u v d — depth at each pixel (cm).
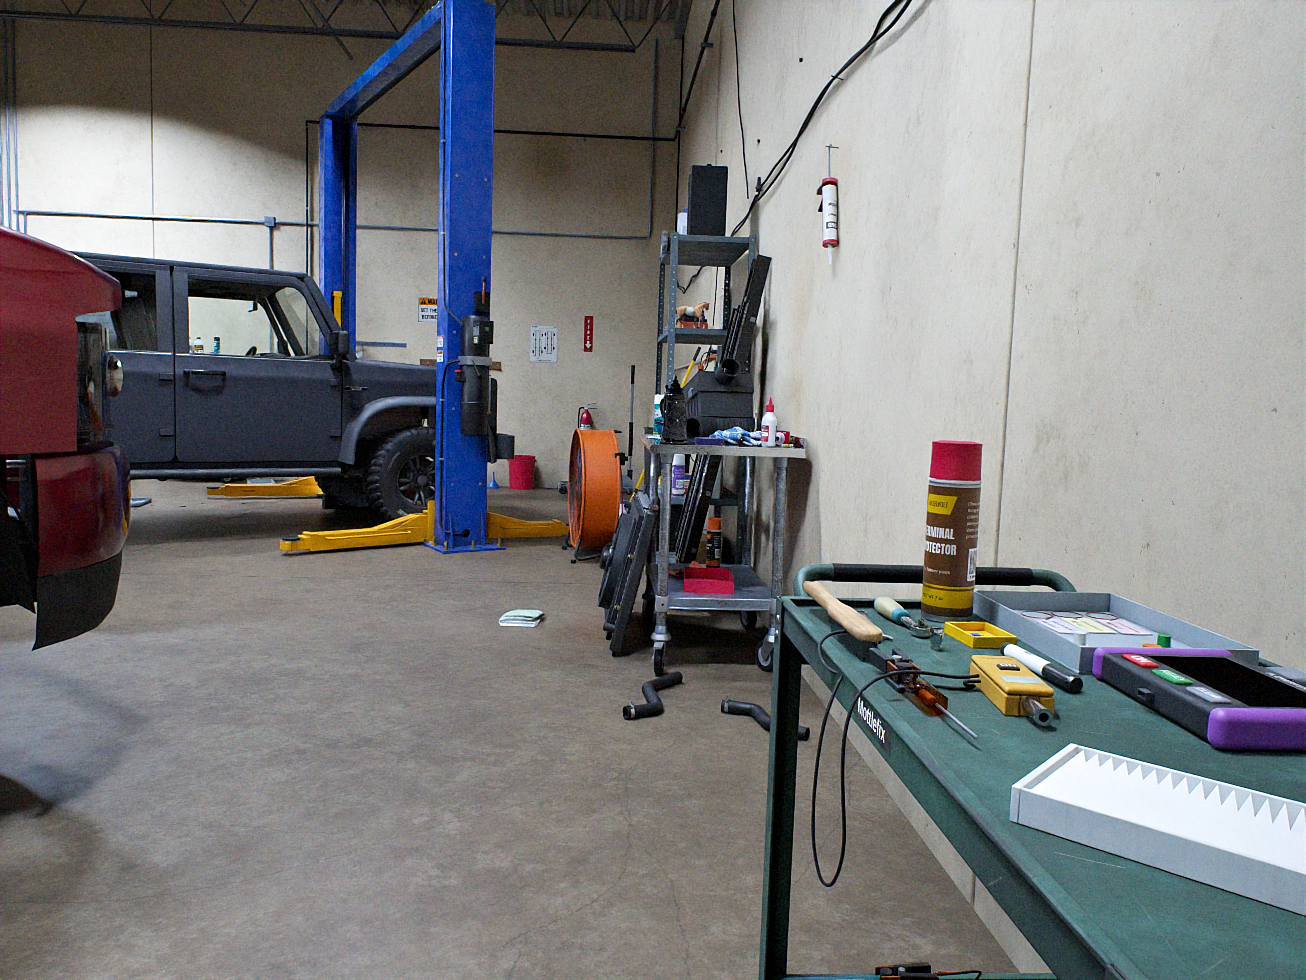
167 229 1040.0
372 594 498.9
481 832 234.7
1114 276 157.5
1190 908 54.7
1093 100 165.8
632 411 1044.1
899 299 269.6
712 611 486.2
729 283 605.3
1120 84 157.3
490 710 324.4
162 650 382.8
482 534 658.1
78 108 1023.3
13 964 175.9
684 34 1036.4
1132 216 152.6
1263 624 120.3
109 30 1017.8
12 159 1024.3
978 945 192.9
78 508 227.6
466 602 487.6
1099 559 159.6
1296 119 117.1
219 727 299.9
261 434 653.4
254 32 1026.1
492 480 1063.7
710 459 459.2
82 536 229.5
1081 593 132.7
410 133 1044.9
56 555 222.1
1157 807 62.8
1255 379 123.1
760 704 340.5
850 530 313.9
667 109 1057.9
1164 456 142.2
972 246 217.9
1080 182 169.5
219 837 227.6
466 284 638.3
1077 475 167.6
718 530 433.4
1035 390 184.6
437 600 490.0
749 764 284.3
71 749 278.1
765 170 497.2
